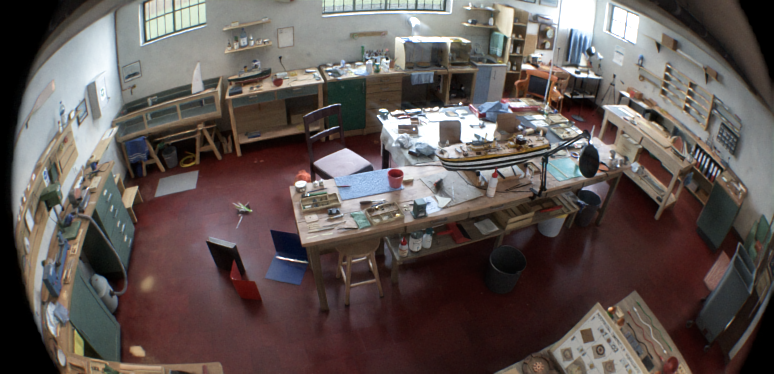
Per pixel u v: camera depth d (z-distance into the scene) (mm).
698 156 3713
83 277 1481
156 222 3026
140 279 2408
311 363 2099
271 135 4147
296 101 4571
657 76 4328
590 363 1184
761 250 1805
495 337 2325
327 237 1993
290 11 3818
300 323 2355
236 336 2182
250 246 2922
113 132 2824
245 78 3780
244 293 2432
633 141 4039
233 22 3498
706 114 3495
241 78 3759
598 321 1229
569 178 2595
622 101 5366
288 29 3948
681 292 2473
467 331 2373
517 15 4602
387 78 4205
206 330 2170
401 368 2121
